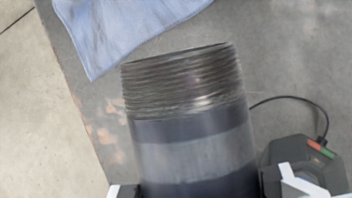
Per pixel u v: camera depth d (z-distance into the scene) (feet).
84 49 1.804
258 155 1.348
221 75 0.559
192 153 0.544
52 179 5.130
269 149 1.120
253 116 1.381
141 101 0.585
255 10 1.432
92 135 1.728
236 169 0.545
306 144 1.054
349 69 1.220
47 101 5.350
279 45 1.367
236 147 0.549
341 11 1.259
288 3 1.368
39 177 5.245
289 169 0.552
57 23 1.915
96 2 1.803
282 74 1.347
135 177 1.592
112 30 1.743
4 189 5.539
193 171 0.543
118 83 1.698
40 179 5.232
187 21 1.572
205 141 0.541
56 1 1.831
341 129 1.206
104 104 1.719
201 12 1.546
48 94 5.357
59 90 5.271
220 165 0.540
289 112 1.313
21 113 5.560
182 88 0.550
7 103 5.723
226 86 0.559
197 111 0.545
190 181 0.544
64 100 5.207
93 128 1.730
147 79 0.573
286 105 1.323
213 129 0.542
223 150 0.542
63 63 1.864
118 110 1.679
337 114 1.221
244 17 1.451
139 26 1.675
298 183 0.508
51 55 5.422
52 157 5.180
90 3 1.815
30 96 5.516
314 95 1.274
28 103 5.518
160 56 0.732
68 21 1.844
